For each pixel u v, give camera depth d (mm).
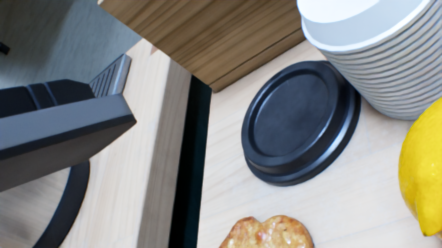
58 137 71
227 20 315
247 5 303
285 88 297
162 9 309
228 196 303
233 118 344
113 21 1377
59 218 458
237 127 335
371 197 220
